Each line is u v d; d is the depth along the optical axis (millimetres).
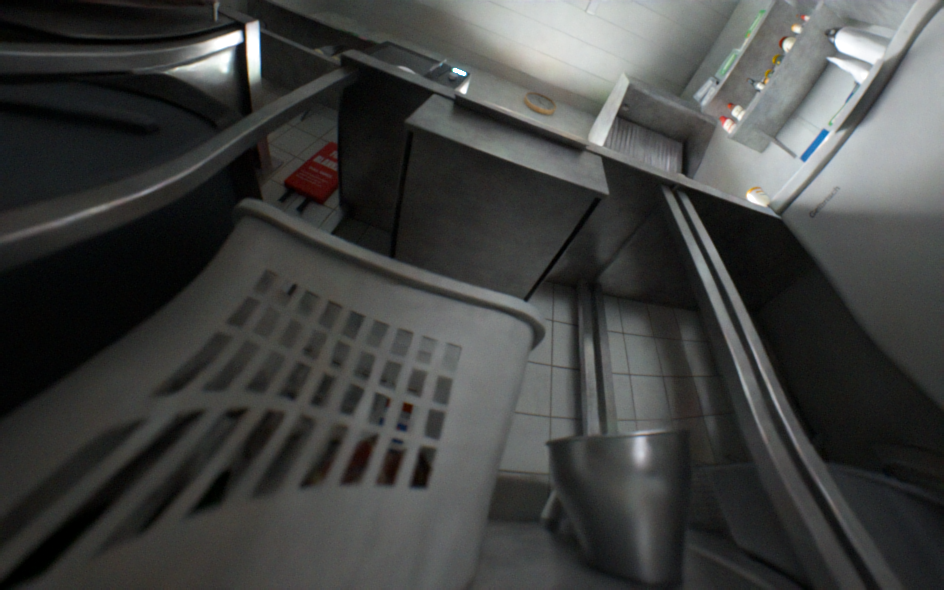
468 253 719
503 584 191
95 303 271
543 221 653
